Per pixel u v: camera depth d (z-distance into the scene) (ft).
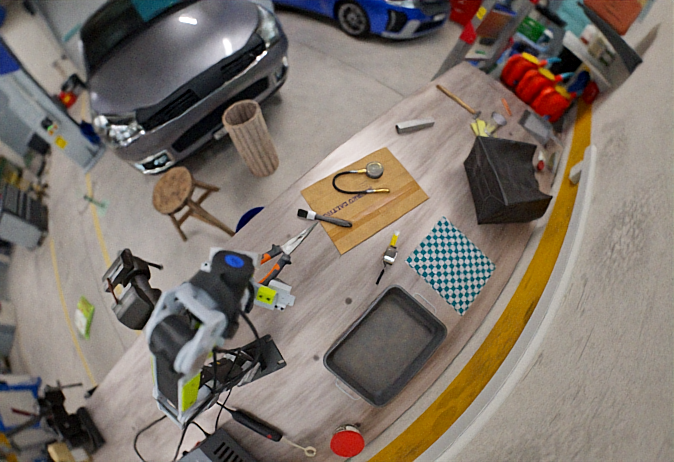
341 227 2.840
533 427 0.795
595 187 1.780
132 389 2.065
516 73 3.948
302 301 2.578
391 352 2.388
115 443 1.638
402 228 2.852
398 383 2.174
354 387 2.112
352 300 2.584
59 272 5.216
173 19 3.691
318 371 2.326
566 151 3.244
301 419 2.129
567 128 3.784
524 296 2.068
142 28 3.652
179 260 5.558
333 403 2.202
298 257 2.737
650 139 0.875
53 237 5.688
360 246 2.781
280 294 1.429
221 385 1.303
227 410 2.048
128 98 3.246
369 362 2.354
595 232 1.457
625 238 0.997
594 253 1.337
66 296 4.946
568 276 1.499
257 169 5.876
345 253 2.754
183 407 0.803
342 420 2.131
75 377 3.966
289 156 6.540
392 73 7.873
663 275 0.485
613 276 0.974
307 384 2.275
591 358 0.778
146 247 5.655
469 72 4.001
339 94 7.395
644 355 0.396
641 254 0.756
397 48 8.577
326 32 9.034
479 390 1.566
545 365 1.130
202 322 0.909
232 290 0.941
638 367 0.395
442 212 2.923
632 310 0.649
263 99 5.470
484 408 1.216
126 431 1.783
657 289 0.501
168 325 0.750
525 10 2.472
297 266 2.703
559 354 1.077
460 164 3.171
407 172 3.090
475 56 4.201
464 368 2.051
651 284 0.568
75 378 3.952
